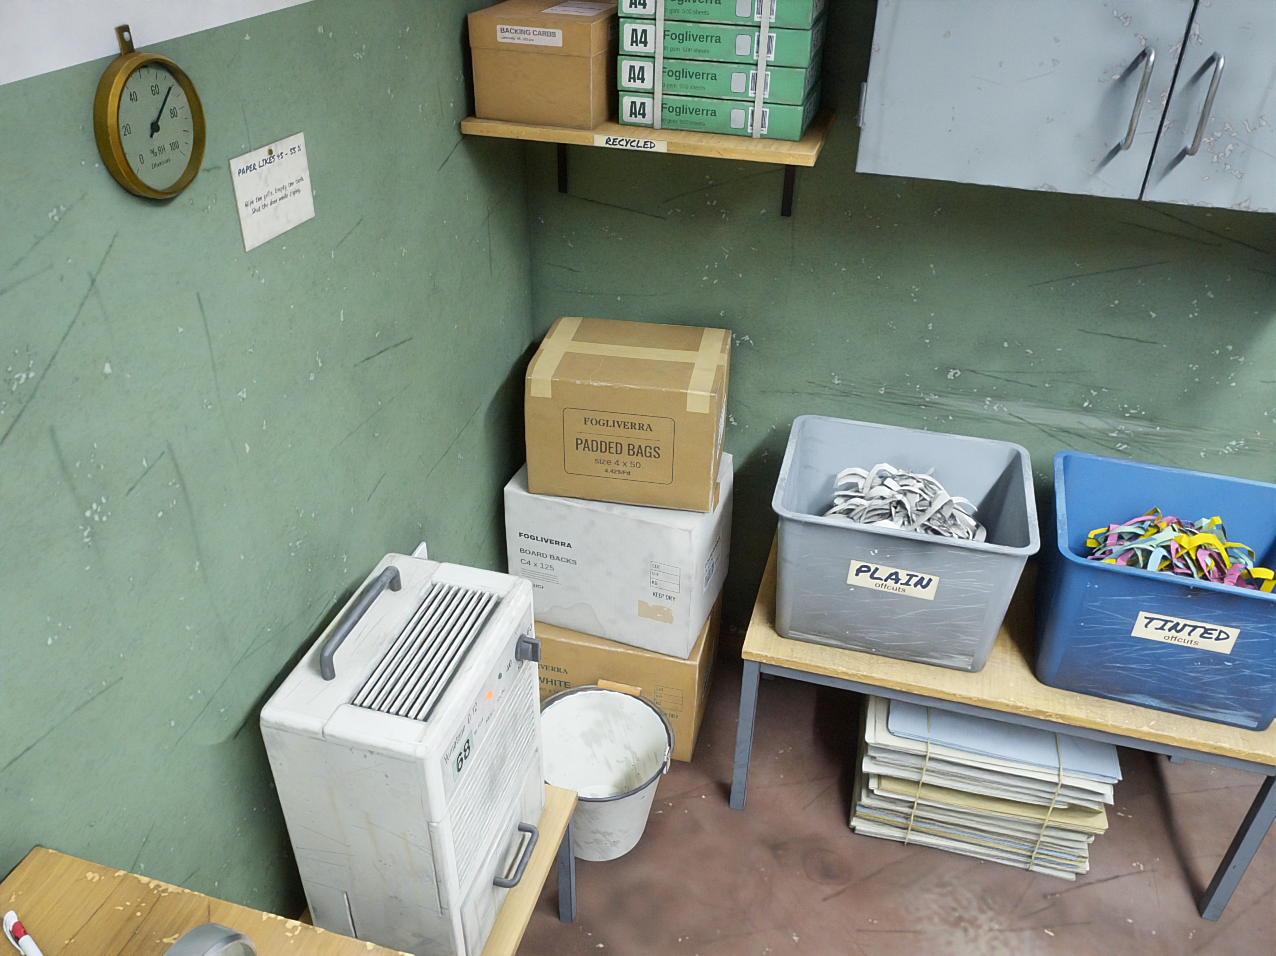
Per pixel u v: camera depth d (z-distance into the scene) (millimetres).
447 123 1629
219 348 1165
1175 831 2097
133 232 1005
